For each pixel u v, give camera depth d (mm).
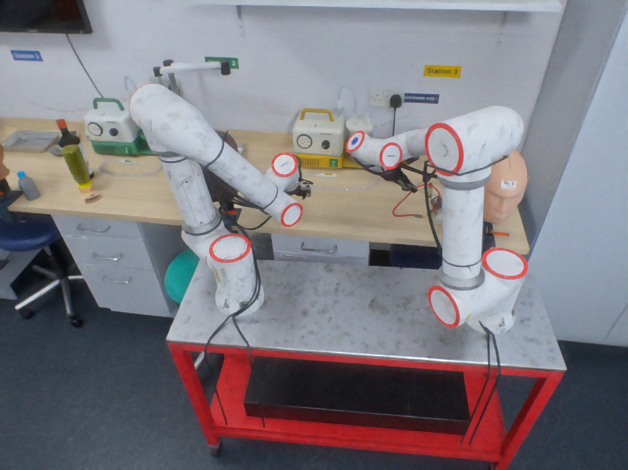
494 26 1690
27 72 2110
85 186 1824
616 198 1550
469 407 1681
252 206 1246
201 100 2072
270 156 2032
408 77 1863
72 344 2188
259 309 1357
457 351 1233
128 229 1836
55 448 1808
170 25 1868
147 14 1852
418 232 1620
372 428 1627
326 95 1967
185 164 1140
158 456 1778
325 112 1837
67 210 1759
